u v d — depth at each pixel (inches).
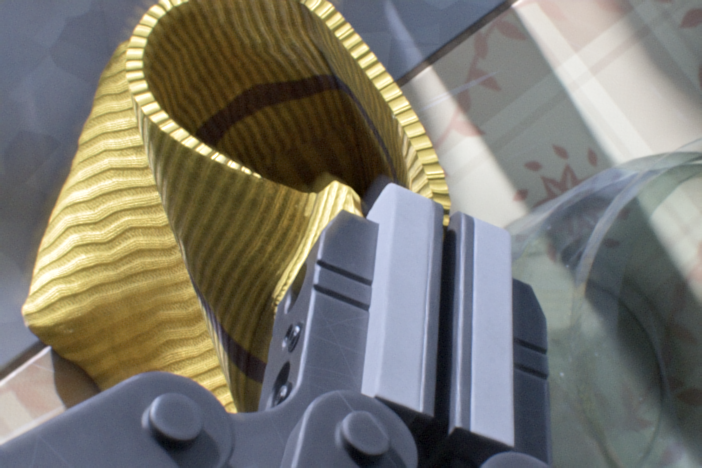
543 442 5.55
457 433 5.20
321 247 5.83
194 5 7.27
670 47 14.81
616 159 14.37
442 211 6.13
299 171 9.10
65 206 12.41
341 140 9.00
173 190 7.05
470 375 5.41
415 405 5.15
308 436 4.75
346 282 5.73
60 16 13.28
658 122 14.58
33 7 13.23
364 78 6.99
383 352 5.29
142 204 12.49
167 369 12.56
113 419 4.44
